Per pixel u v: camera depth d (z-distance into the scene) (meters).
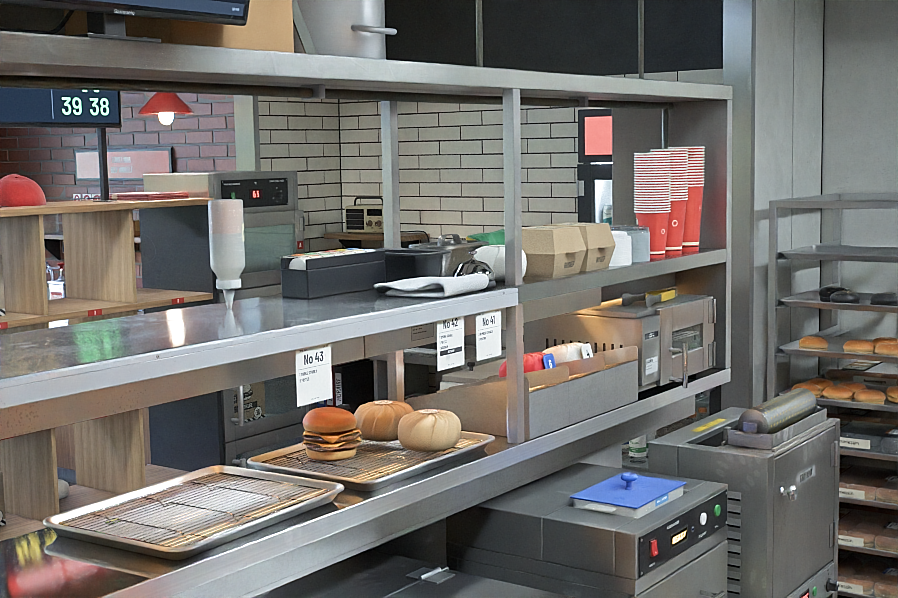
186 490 2.167
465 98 2.519
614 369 2.772
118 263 4.946
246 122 5.847
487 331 2.339
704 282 3.262
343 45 2.039
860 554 4.649
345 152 6.304
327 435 2.275
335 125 6.286
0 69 1.651
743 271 4.396
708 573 2.635
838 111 4.848
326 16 2.025
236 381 1.973
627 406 2.823
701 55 5.149
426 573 2.350
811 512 2.953
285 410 5.822
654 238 2.975
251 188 5.431
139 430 4.978
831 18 4.826
